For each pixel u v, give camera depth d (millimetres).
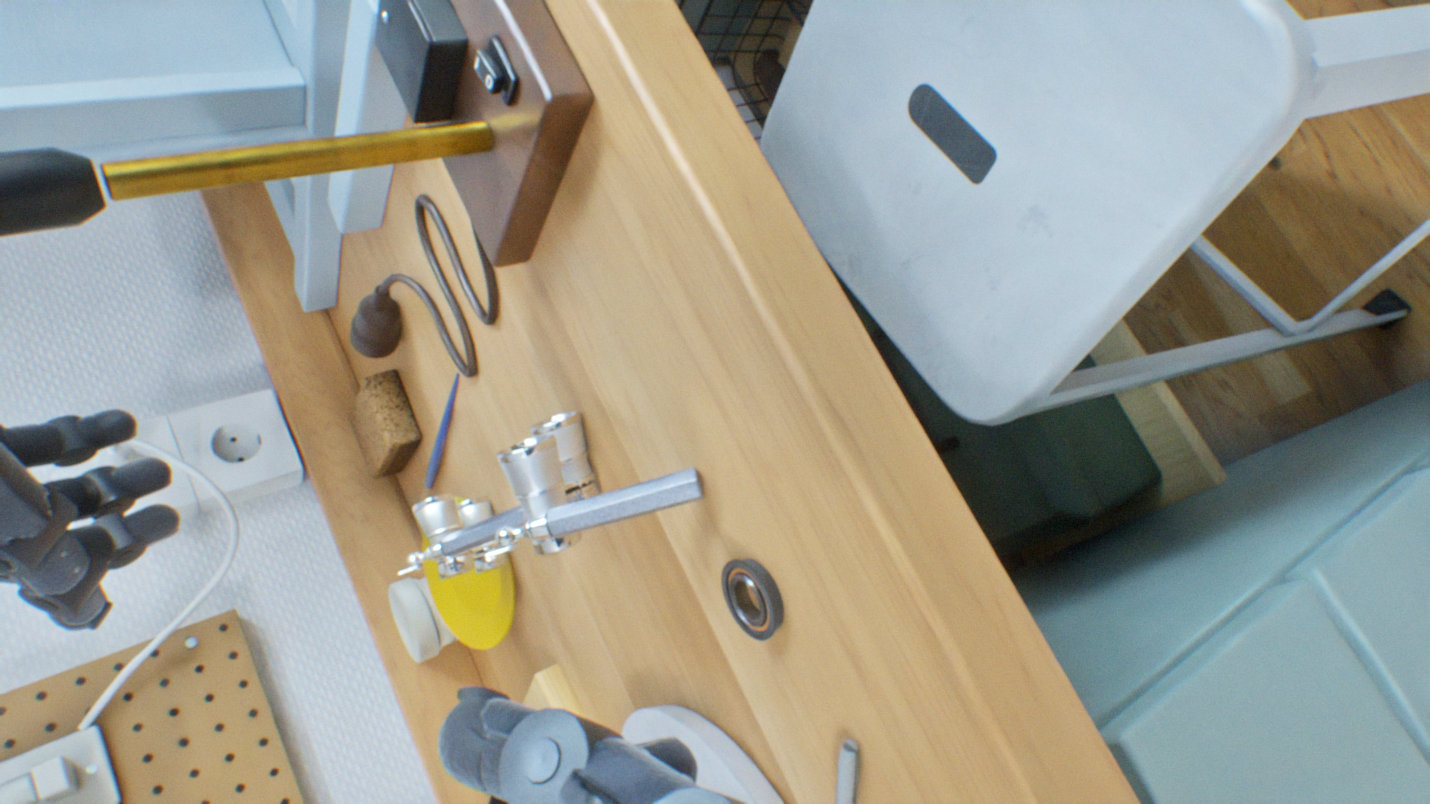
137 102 543
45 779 608
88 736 658
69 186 305
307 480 836
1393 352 918
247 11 646
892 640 301
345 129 550
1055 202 461
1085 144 439
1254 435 1056
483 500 610
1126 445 914
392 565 799
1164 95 402
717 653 407
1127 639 438
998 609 293
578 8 350
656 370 380
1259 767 336
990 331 518
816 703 351
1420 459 516
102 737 671
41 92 517
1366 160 891
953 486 308
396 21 399
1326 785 346
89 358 805
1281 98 366
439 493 729
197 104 565
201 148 590
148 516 346
